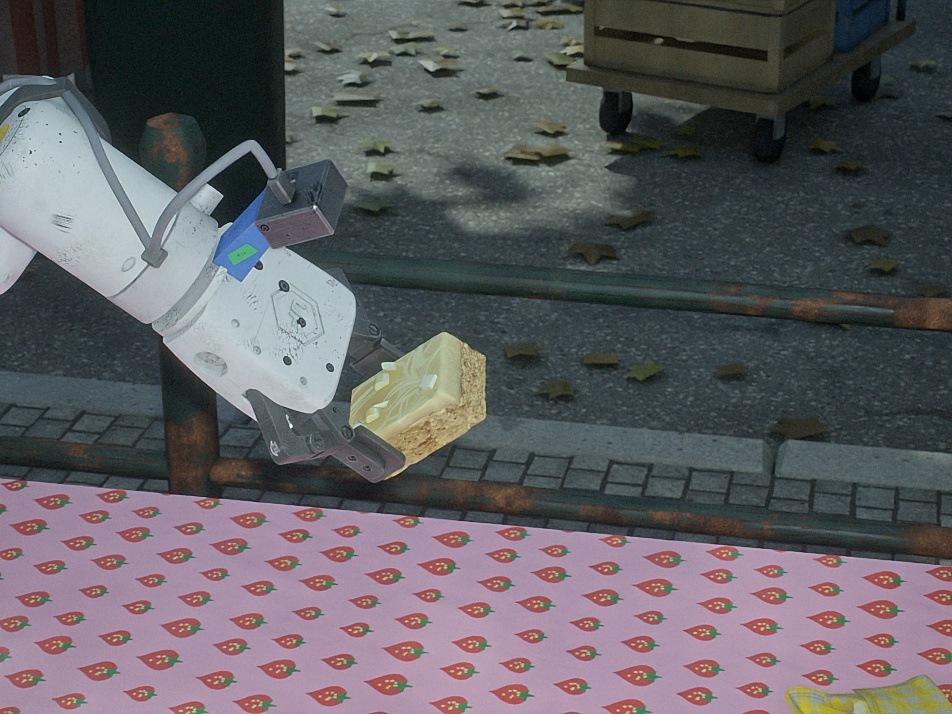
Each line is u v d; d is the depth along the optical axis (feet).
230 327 3.955
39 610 5.288
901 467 11.687
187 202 3.985
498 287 7.048
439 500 7.442
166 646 5.128
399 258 7.137
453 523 5.705
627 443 11.979
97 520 5.728
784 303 6.851
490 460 11.807
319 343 4.090
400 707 4.877
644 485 11.518
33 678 4.997
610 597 5.337
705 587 5.382
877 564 5.488
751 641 5.139
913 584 5.392
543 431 12.128
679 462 11.781
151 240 3.820
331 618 5.247
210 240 3.960
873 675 4.995
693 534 11.000
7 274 4.074
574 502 7.347
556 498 7.364
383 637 5.162
